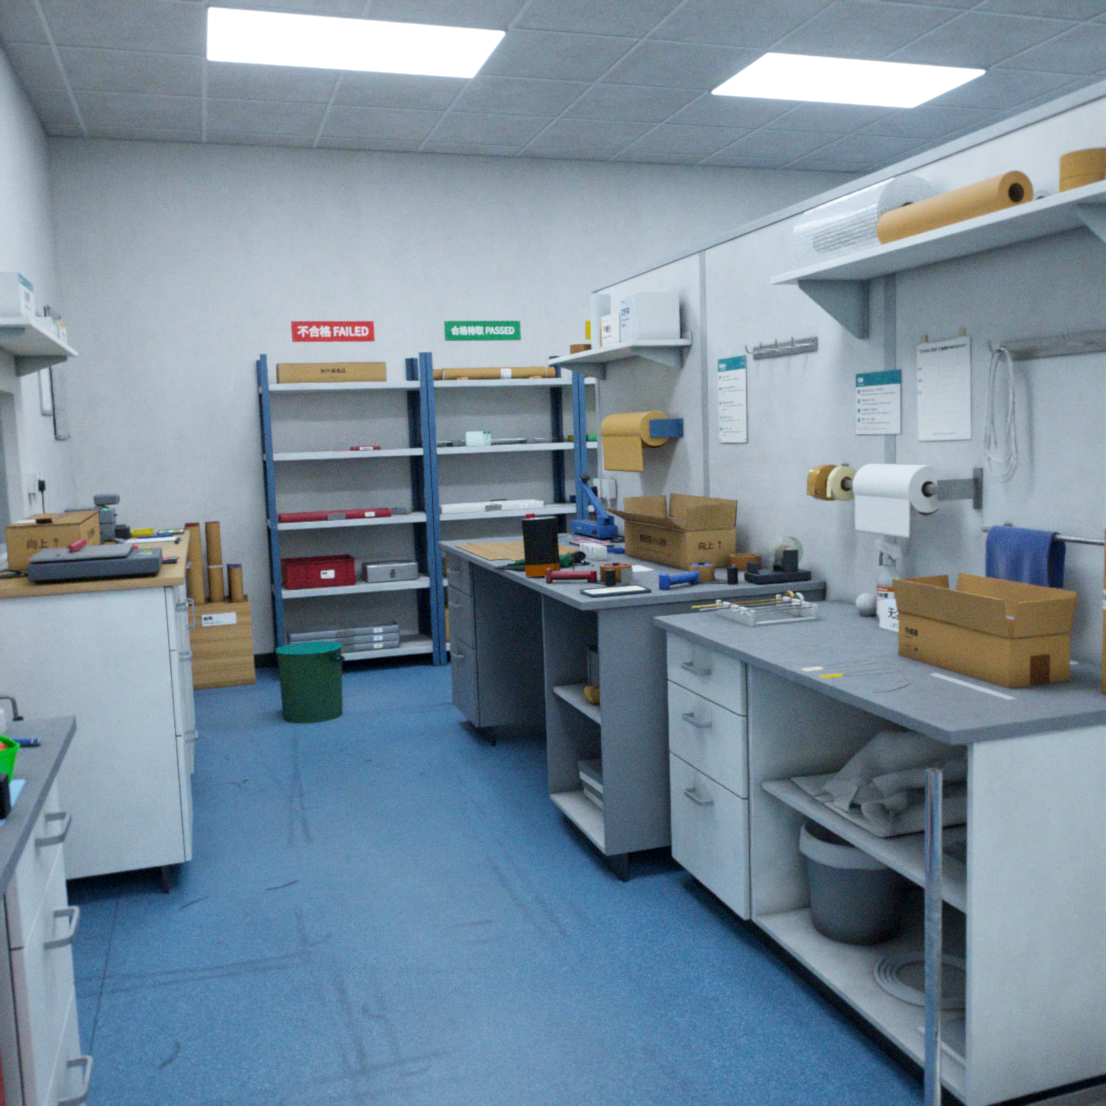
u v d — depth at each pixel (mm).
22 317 3264
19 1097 1421
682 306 4177
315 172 6287
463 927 2966
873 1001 2315
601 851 3391
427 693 5669
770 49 4874
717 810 2854
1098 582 2310
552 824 3718
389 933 2945
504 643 4642
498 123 5906
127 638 3153
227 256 6181
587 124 5985
